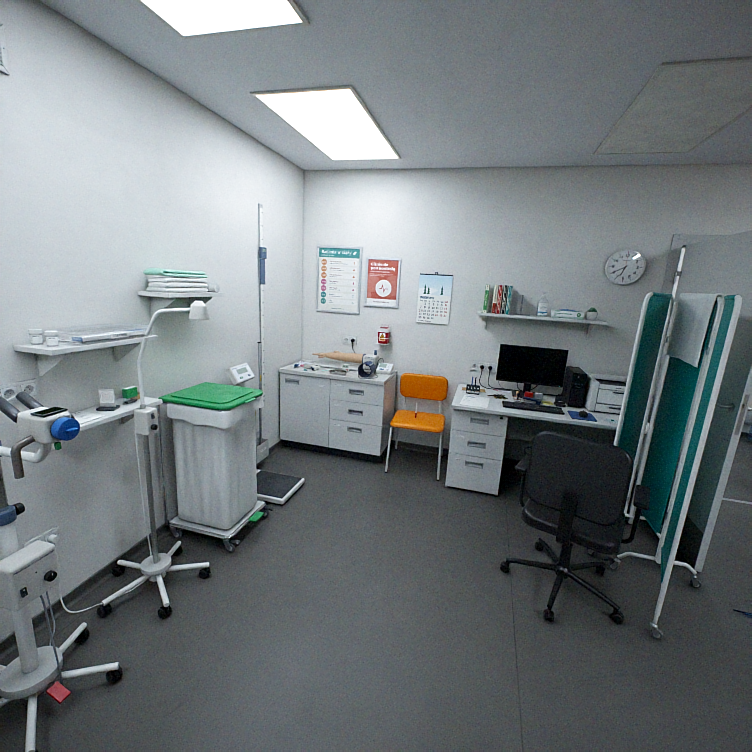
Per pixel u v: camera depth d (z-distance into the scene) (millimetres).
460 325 3608
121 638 1770
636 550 2599
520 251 3349
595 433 3405
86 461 1931
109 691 1546
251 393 2414
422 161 3229
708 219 2966
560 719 1540
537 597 2149
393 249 3626
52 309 1701
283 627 1874
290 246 3613
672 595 2221
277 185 3289
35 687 1404
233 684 1600
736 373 2242
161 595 1910
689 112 2106
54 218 1667
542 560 2449
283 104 2294
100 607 1866
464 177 3345
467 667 1729
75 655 1681
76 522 1917
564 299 3337
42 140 1591
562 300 3342
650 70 1757
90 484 1966
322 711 1519
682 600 2189
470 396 3281
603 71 1786
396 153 3032
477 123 2426
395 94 2116
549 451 1936
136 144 1996
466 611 2029
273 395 3625
